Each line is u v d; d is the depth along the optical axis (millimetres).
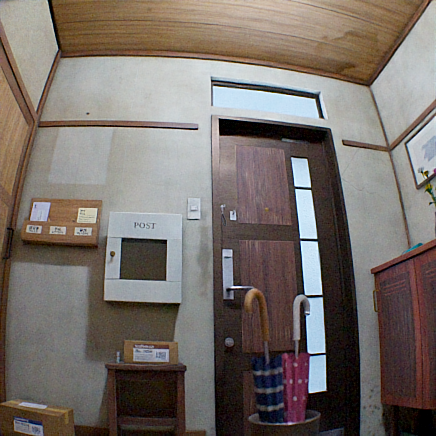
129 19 1930
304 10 1874
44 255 1671
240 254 1930
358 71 2378
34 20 1562
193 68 2243
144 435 1435
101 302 1643
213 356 1638
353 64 2311
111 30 2002
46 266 1654
